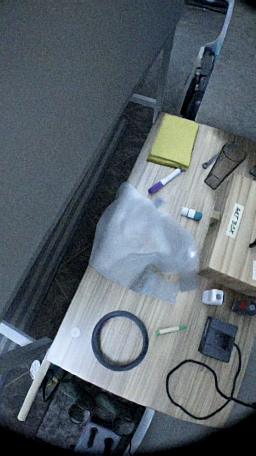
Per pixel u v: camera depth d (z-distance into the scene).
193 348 0.499
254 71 0.569
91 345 0.510
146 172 0.708
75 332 0.519
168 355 0.496
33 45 0.302
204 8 2.785
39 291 1.315
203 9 2.799
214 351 0.464
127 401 1.060
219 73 0.623
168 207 0.654
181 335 0.513
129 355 0.499
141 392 0.463
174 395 0.458
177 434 0.606
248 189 0.554
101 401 1.028
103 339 0.515
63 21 0.334
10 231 0.436
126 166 1.678
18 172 0.394
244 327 0.512
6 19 0.238
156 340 0.511
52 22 0.313
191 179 0.692
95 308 0.545
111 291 0.561
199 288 0.557
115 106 0.722
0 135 0.319
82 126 0.560
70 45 0.381
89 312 0.542
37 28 0.293
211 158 0.724
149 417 0.934
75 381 1.107
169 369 0.482
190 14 2.773
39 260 1.393
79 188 1.605
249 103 0.663
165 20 0.856
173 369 0.478
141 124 1.852
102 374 0.482
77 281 1.338
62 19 0.330
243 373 0.468
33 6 0.264
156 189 0.668
